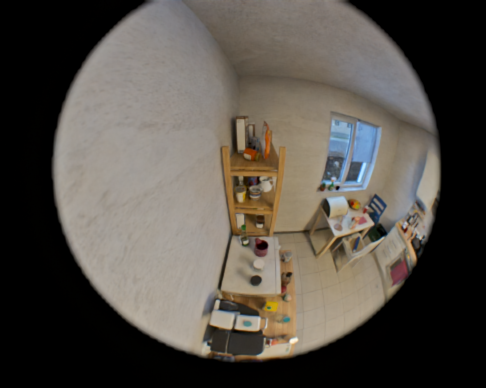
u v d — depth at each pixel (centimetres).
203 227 45.2
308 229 199.4
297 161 146.1
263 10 16.1
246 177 124.6
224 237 76.4
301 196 167.6
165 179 25.0
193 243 35.5
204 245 44.1
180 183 31.5
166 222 23.9
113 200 10.4
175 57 19.4
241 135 88.3
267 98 119.1
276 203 77.9
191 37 21.1
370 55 16.8
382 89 42.3
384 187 144.1
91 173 6.4
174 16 8.4
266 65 78.8
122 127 12.0
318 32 22.7
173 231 26.0
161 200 23.2
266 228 99.6
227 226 86.0
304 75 90.5
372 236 129.1
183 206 32.4
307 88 107.8
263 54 58.7
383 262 57.0
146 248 15.3
